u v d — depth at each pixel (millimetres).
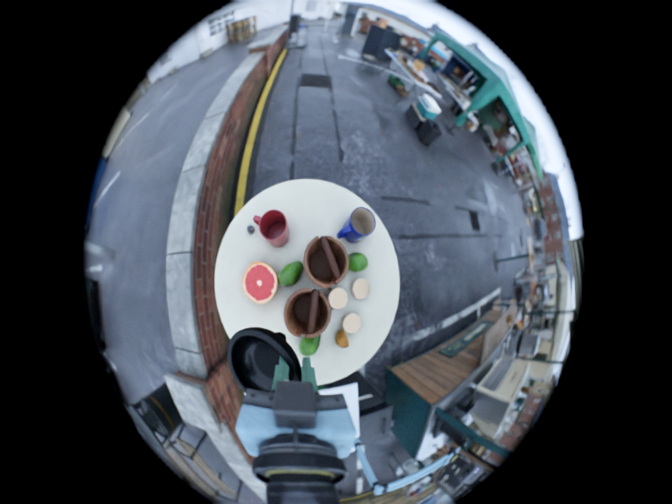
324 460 50
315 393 129
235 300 448
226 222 1334
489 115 2818
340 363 488
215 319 999
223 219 1263
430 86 1573
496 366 720
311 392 99
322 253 508
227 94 879
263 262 482
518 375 401
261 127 1584
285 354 174
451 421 468
